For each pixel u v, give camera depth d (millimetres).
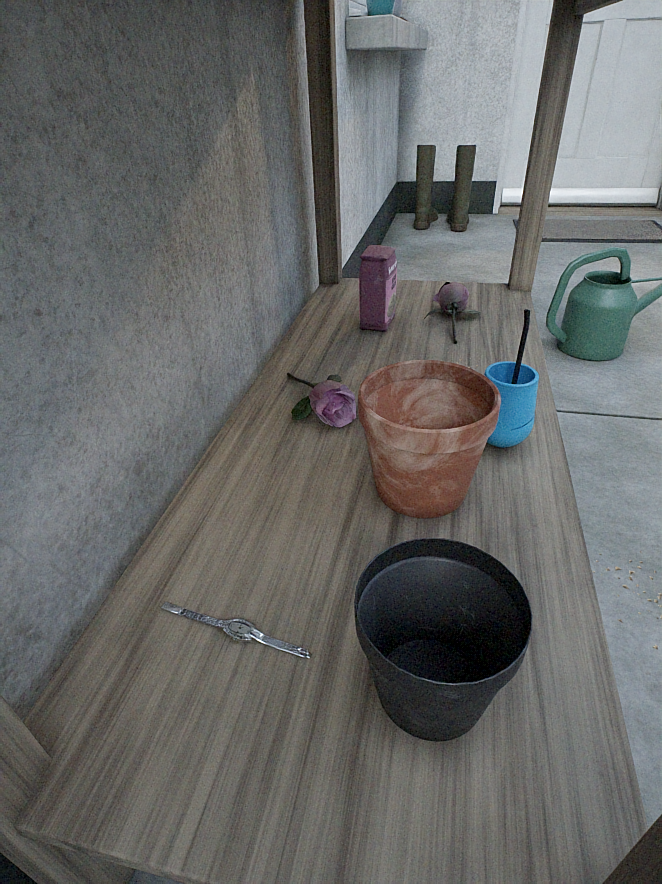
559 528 598
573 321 1433
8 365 438
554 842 362
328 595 537
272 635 502
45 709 453
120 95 543
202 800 392
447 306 1068
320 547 590
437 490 583
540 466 688
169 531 621
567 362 1451
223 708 447
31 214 446
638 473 1064
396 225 2704
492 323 1056
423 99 2583
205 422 815
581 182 2779
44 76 445
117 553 618
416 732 412
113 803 393
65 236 487
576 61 2507
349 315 1121
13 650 474
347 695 452
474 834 368
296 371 928
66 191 483
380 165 2234
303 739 424
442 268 2131
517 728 424
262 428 788
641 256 2146
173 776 406
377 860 358
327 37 1001
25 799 394
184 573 569
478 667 459
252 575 562
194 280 736
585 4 797
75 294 507
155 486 688
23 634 484
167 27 613
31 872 460
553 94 975
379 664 360
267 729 432
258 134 909
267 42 908
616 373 1391
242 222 879
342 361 951
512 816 375
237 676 470
